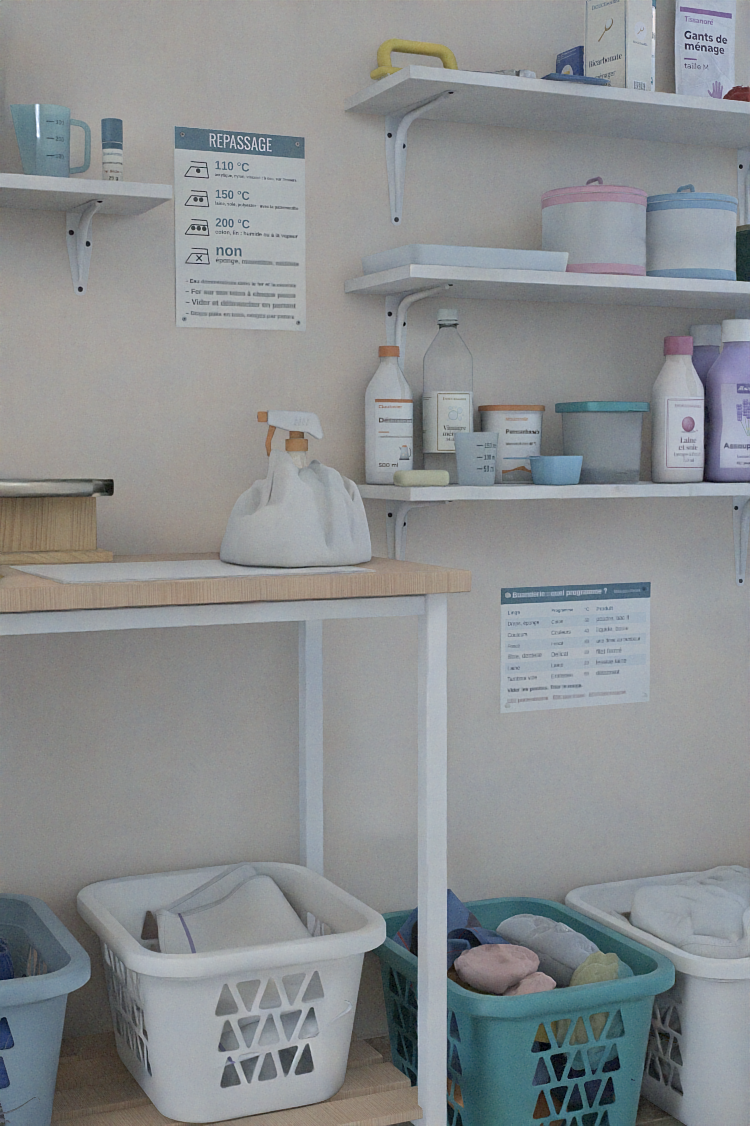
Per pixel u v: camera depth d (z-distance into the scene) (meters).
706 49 2.661
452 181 2.518
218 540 2.393
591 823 2.702
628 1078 2.241
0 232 2.230
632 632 2.710
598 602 2.678
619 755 2.717
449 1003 2.160
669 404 2.496
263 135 2.380
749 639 2.817
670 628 2.745
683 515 2.742
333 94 2.425
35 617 1.808
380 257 2.354
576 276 2.346
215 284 2.363
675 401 2.496
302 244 2.417
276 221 2.397
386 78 2.285
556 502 2.634
